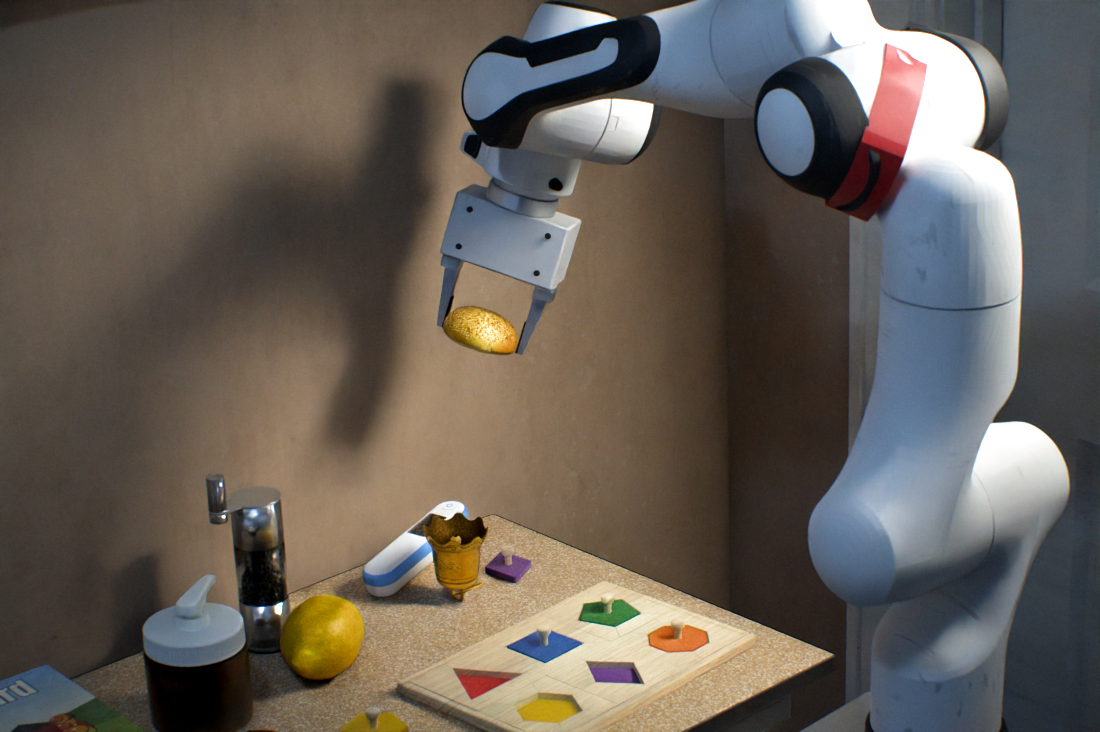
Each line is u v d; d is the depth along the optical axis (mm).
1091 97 2495
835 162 1870
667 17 2066
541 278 2357
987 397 1911
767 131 1898
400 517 2580
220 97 2296
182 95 2266
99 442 2295
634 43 2063
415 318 2528
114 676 2304
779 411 2832
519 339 2402
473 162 2532
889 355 1925
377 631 2378
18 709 2130
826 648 2878
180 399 2348
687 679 2254
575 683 2238
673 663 2269
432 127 2483
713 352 2854
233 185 2331
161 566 2379
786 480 2853
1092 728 2726
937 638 2004
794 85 1876
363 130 2423
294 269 2406
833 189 1889
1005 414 2694
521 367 2648
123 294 2274
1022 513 1983
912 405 1914
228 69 2295
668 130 2716
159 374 2324
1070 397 2619
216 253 2336
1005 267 1882
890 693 2022
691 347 2826
